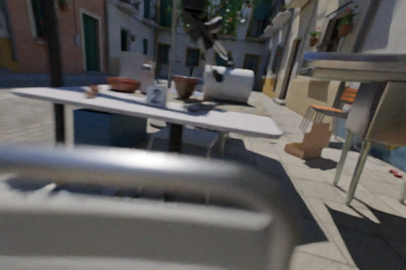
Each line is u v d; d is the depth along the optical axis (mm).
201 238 174
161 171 144
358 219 1590
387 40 3303
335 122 3764
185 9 790
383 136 1548
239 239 174
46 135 2339
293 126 4380
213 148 2538
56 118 1135
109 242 174
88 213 167
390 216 1702
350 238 1386
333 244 1309
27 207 166
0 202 167
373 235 1456
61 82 1104
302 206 1621
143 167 144
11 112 2961
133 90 858
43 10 1014
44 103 3628
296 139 3423
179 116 563
